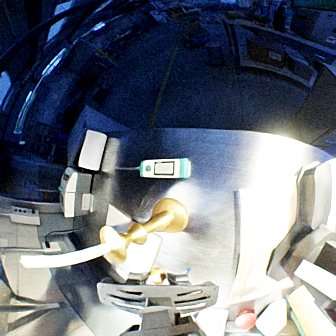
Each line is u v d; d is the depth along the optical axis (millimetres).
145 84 1797
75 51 1906
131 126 1709
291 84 570
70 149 832
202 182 216
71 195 333
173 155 257
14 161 810
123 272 262
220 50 886
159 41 2163
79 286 146
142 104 1695
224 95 1077
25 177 1310
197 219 206
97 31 2651
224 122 1045
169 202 227
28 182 1406
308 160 103
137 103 1768
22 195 1133
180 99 1355
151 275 132
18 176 1054
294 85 536
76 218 485
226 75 1087
